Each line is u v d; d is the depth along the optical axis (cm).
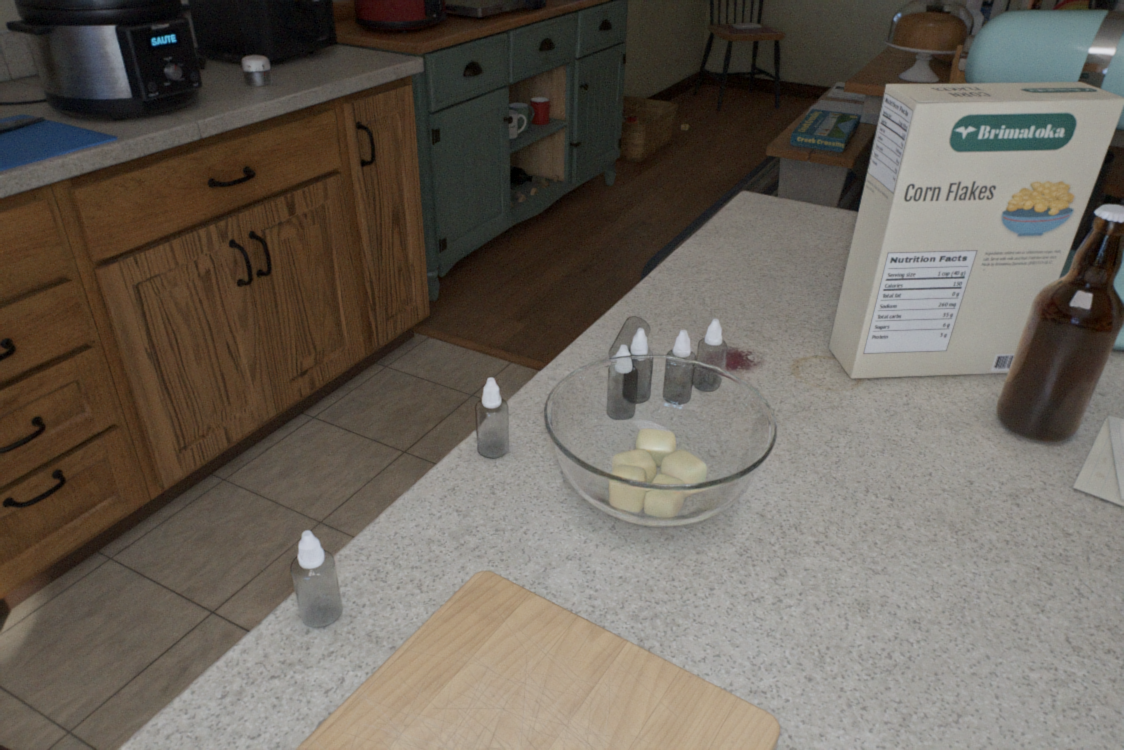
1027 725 57.9
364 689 56.6
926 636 64.2
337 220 224.3
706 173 439.0
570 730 54.2
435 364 272.1
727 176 435.5
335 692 58.9
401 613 65.0
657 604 66.3
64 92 171.1
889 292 89.6
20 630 178.4
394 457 230.3
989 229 86.7
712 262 121.8
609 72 378.1
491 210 322.1
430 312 302.4
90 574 192.0
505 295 315.1
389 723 54.4
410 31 274.7
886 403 91.2
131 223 171.8
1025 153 82.8
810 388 93.5
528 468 80.5
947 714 58.4
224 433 209.5
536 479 79.1
